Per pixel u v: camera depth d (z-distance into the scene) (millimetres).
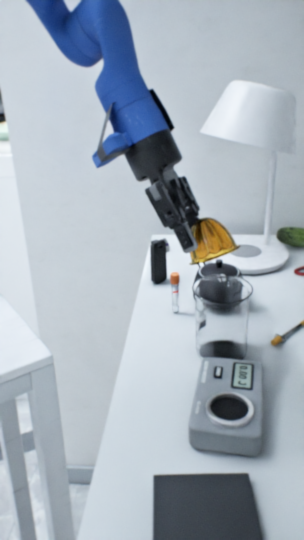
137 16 1145
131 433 678
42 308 1478
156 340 869
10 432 1197
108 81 708
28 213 1360
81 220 1355
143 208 1327
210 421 642
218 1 1121
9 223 1807
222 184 1283
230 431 626
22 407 2082
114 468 628
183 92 1201
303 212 1296
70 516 982
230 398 676
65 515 974
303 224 1309
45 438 887
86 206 1338
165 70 1185
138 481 610
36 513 1644
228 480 588
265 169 1259
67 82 1214
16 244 1838
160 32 1154
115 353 1522
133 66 716
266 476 611
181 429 681
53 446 902
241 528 536
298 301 973
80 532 555
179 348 846
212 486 582
